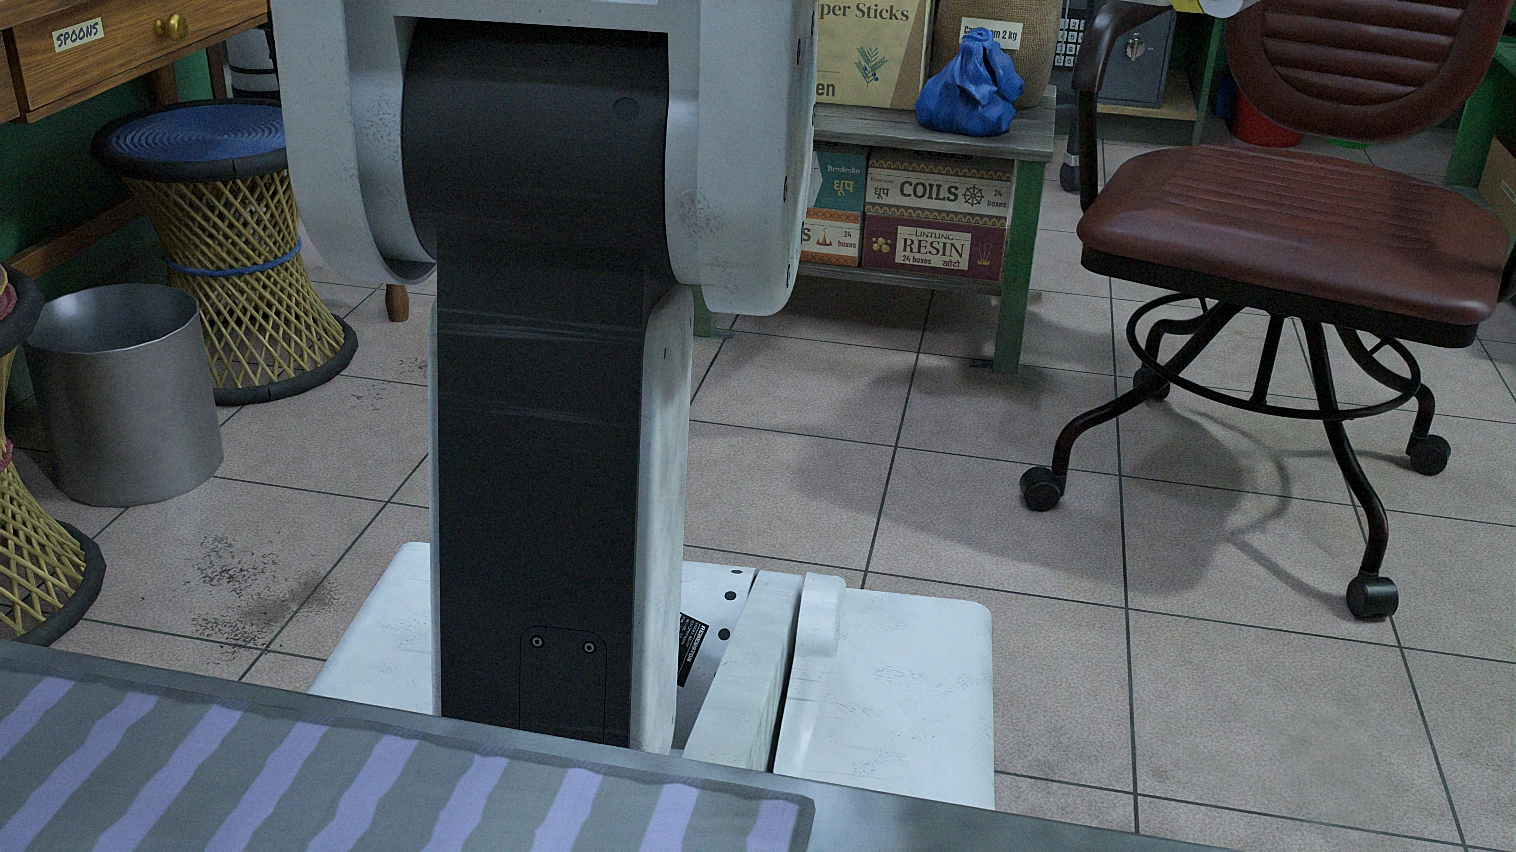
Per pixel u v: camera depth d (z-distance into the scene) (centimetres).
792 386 227.1
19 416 209.5
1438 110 192.6
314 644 164.0
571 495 64.3
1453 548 190.9
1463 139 305.7
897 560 183.8
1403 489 204.6
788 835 30.6
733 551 184.4
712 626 111.4
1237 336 250.7
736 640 99.6
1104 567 184.0
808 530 189.5
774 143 56.0
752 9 53.5
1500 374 240.6
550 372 62.7
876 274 235.3
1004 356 232.6
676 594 73.8
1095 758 151.3
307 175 58.9
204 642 163.5
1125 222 168.8
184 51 170.9
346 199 59.3
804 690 102.2
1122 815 143.8
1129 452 211.6
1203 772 149.9
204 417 192.2
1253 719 157.9
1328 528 194.4
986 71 213.4
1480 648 171.0
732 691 90.0
